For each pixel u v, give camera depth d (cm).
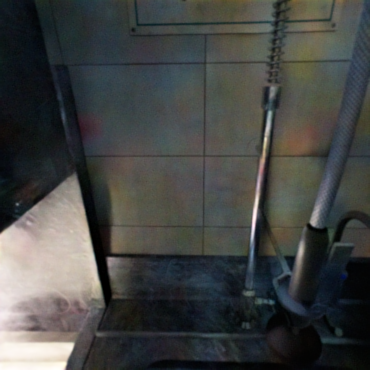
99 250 69.2
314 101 54.4
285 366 59.9
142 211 67.6
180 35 50.1
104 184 64.6
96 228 67.2
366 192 62.8
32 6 42.1
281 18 39.2
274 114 45.7
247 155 60.0
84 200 60.0
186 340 64.8
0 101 35.2
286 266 37.2
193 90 54.4
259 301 65.7
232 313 71.8
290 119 56.1
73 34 50.8
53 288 71.7
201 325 68.6
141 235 70.8
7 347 66.2
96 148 60.6
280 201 64.8
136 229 70.1
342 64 51.2
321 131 57.0
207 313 71.9
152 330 67.4
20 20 39.3
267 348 62.8
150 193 65.2
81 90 55.2
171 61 52.1
